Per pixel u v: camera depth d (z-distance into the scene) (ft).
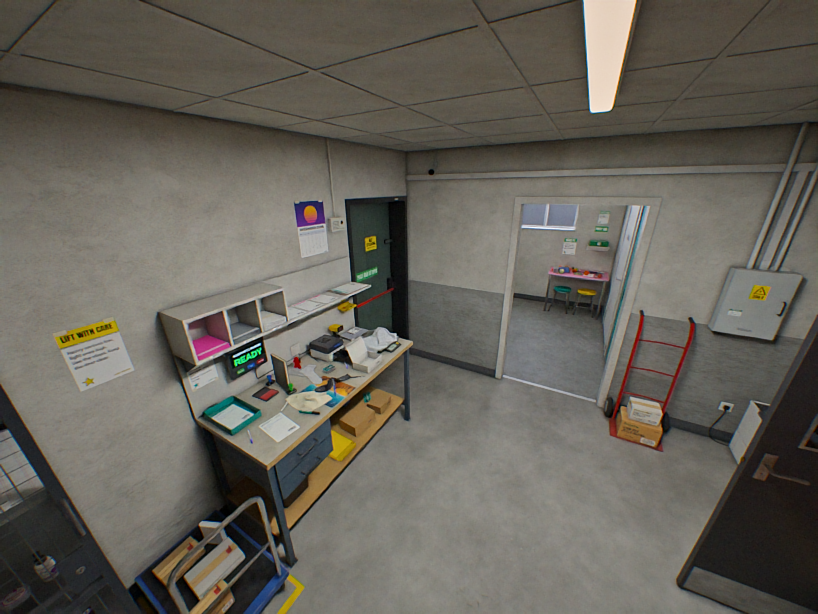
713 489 7.661
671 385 8.833
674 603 5.562
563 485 7.865
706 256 7.994
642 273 8.821
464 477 8.137
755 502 4.714
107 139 4.381
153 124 4.806
